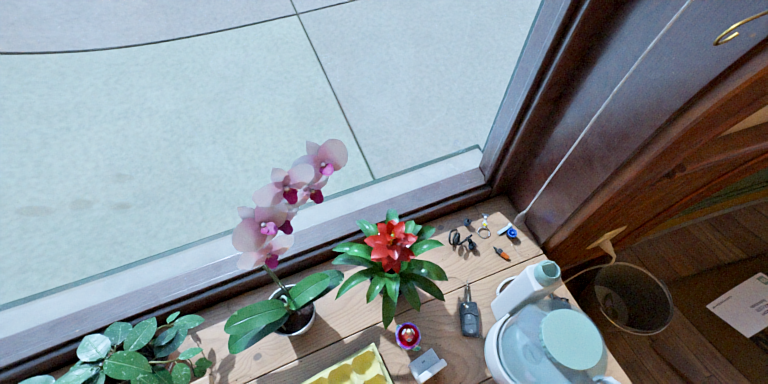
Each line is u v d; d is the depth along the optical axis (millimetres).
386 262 708
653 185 773
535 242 992
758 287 1555
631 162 655
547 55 644
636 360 1428
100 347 717
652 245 1632
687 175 852
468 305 898
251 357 855
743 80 495
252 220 494
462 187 989
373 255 685
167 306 854
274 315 772
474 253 974
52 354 819
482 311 908
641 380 1401
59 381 706
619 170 683
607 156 679
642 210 1010
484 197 1034
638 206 946
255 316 759
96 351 713
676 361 1415
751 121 713
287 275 943
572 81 696
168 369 786
